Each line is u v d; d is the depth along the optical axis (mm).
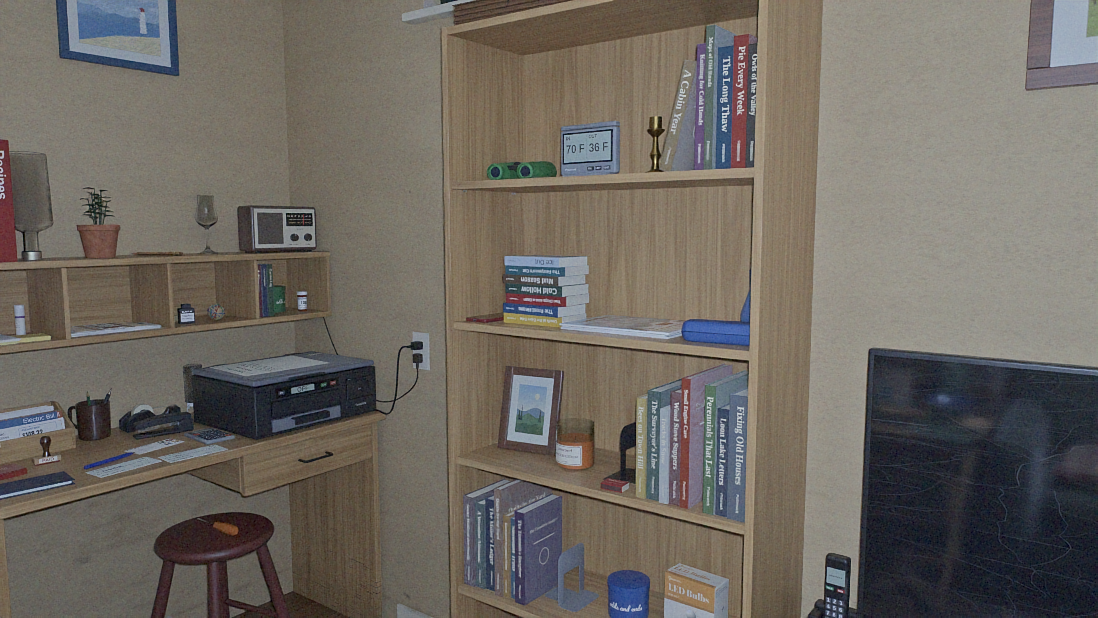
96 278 2232
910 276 1545
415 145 2341
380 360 2524
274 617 2367
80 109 2180
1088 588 1251
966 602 1362
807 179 1589
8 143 1844
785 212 1501
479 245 1964
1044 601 1290
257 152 2627
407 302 2424
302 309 2665
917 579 1407
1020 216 1424
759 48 1383
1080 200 1368
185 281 2444
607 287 1959
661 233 1854
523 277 1848
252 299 2403
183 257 2197
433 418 2400
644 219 1878
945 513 1369
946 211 1496
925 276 1529
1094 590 1247
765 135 1395
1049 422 1263
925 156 1510
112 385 2297
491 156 1979
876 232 1576
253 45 2590
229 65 2527
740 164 1457
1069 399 1244
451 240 1882
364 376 2481
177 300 2427
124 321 2302
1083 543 1250
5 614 1696
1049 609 1287
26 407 2091
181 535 2240
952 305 1505
